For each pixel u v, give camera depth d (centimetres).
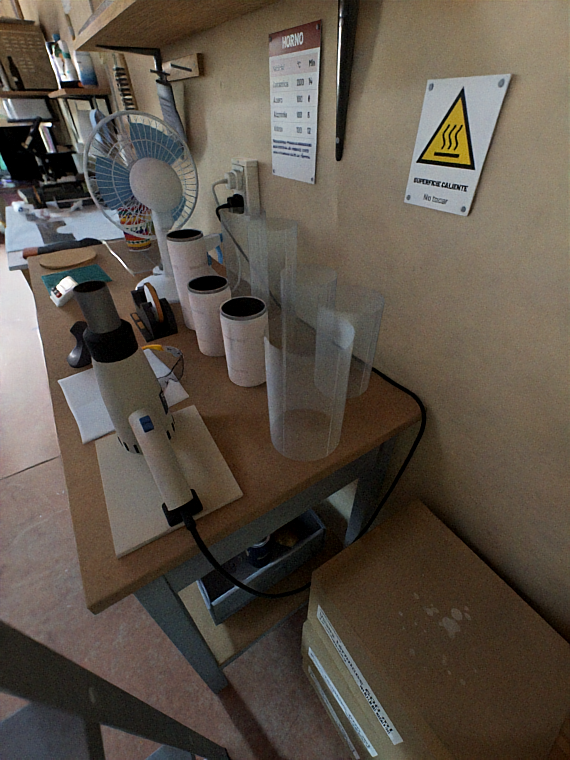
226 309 58.3
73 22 159.7
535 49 31.2
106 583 36.8
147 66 106.1
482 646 45.9
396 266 53.2
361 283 61.1
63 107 276.8
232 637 86.2
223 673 93.9
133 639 102.5
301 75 55.2
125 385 41.7
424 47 38.9
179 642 60.0
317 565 99.5
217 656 83.3
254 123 70.7
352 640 48.8
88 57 138.6
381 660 44.9
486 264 41.7
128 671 96.7
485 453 51.8
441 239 45.4
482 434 51.0
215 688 88.8
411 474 68.6
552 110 31.7
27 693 18.4
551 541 47.7
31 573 117.4
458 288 45.9
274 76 60.4
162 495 40.6
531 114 33.1
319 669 71.6
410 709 41.5
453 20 35.7
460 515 61.0
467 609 49.3
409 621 48.2
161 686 94.1
